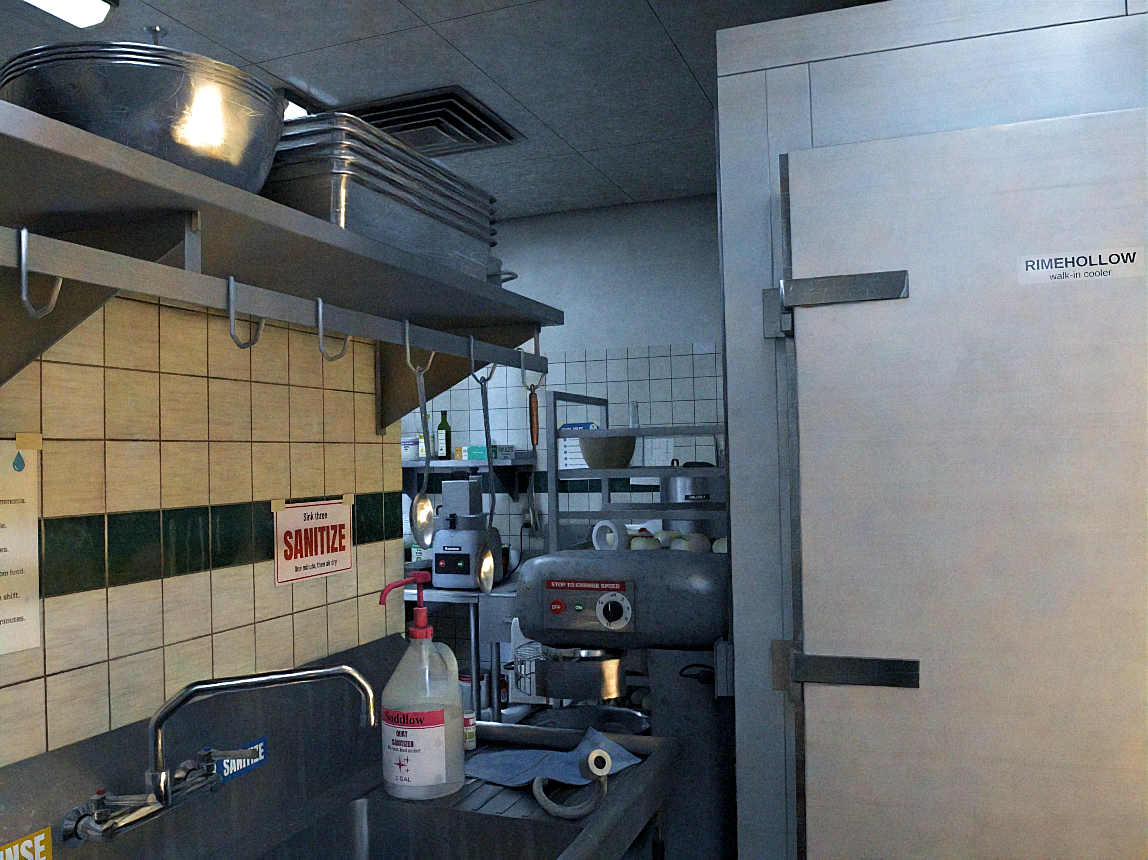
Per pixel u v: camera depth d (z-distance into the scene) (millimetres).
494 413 4748
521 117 3316
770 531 1840
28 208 965
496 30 2626
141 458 1407
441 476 4852
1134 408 1523
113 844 1264
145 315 1422
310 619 1787
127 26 2517
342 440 1907
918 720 1638
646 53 2802
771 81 1852
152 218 1022
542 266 4666
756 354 1856
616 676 2181
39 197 927
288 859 1470
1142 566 1514
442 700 1657
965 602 1614
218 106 1054
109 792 1201
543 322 1903
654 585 2141
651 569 2159
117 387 1368
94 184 892
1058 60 1662
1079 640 1547
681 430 2665
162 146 1028
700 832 2115
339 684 1788
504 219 4742
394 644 2031
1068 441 1559
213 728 1474
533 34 2657
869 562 1673
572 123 3389
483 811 1593
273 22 2532
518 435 4697
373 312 1722
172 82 1014
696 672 2123
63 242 838
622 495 4494
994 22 1703
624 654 2288
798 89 1833
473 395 4792
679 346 4404
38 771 1196
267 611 1670
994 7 1703
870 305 1680
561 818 1555
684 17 2570
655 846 2001
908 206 1659
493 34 2651
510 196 4326
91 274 867
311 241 1156
